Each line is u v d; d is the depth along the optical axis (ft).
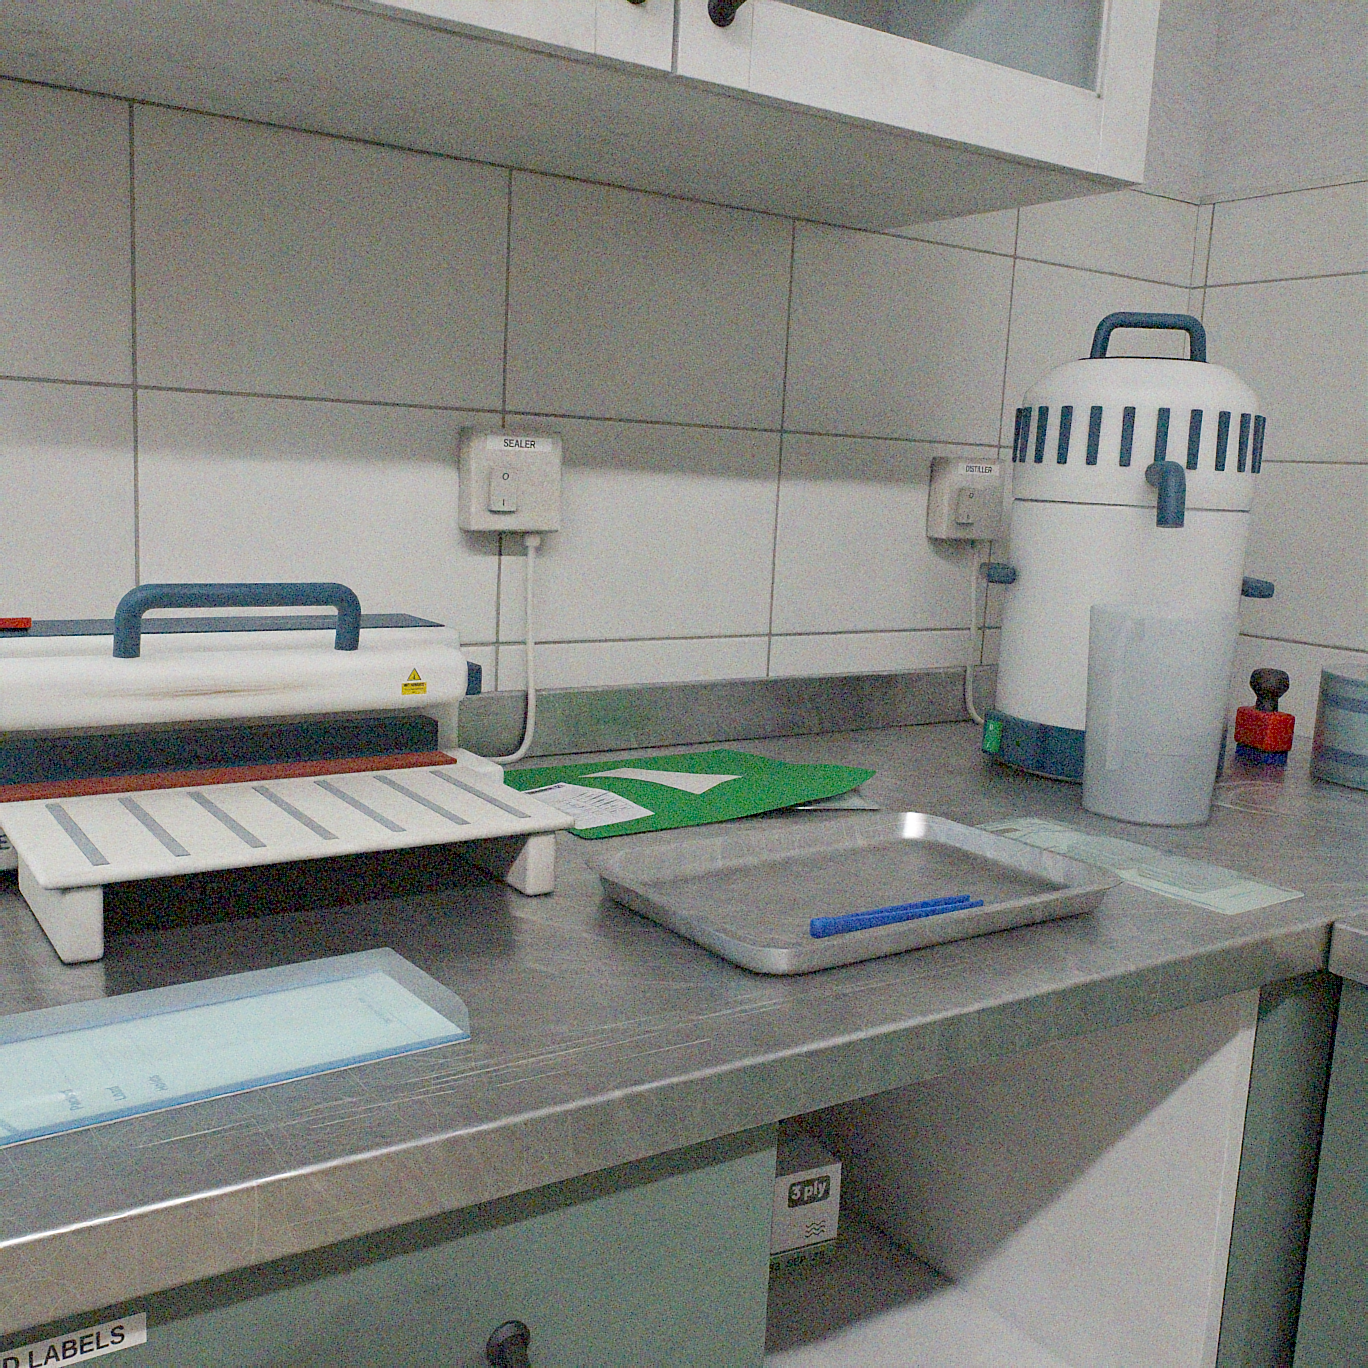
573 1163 1.902
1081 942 2.652
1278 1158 3.054
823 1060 2.135
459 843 3.007
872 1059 2.195
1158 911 2.871
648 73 2.842
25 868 2.552
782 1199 3.712
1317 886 3.114
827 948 2.401
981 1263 3.679
